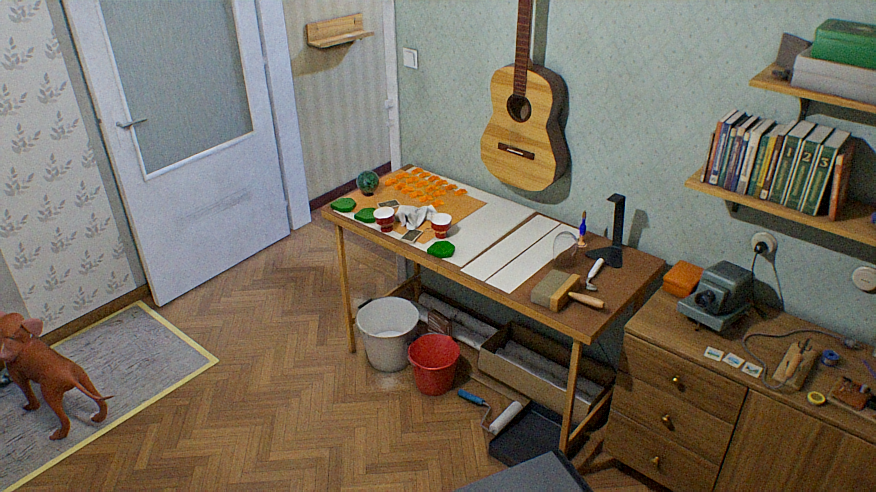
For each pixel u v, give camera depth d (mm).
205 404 3020
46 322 3316
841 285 2154
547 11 2422
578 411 2806
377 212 2693
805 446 1993
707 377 2121
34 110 2926
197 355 3290
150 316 3549
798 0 1883
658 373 2246
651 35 2209
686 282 2349
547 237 2647
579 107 2511
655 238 2542
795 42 1882
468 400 3018
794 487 2083
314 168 4349
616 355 2933
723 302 2163
